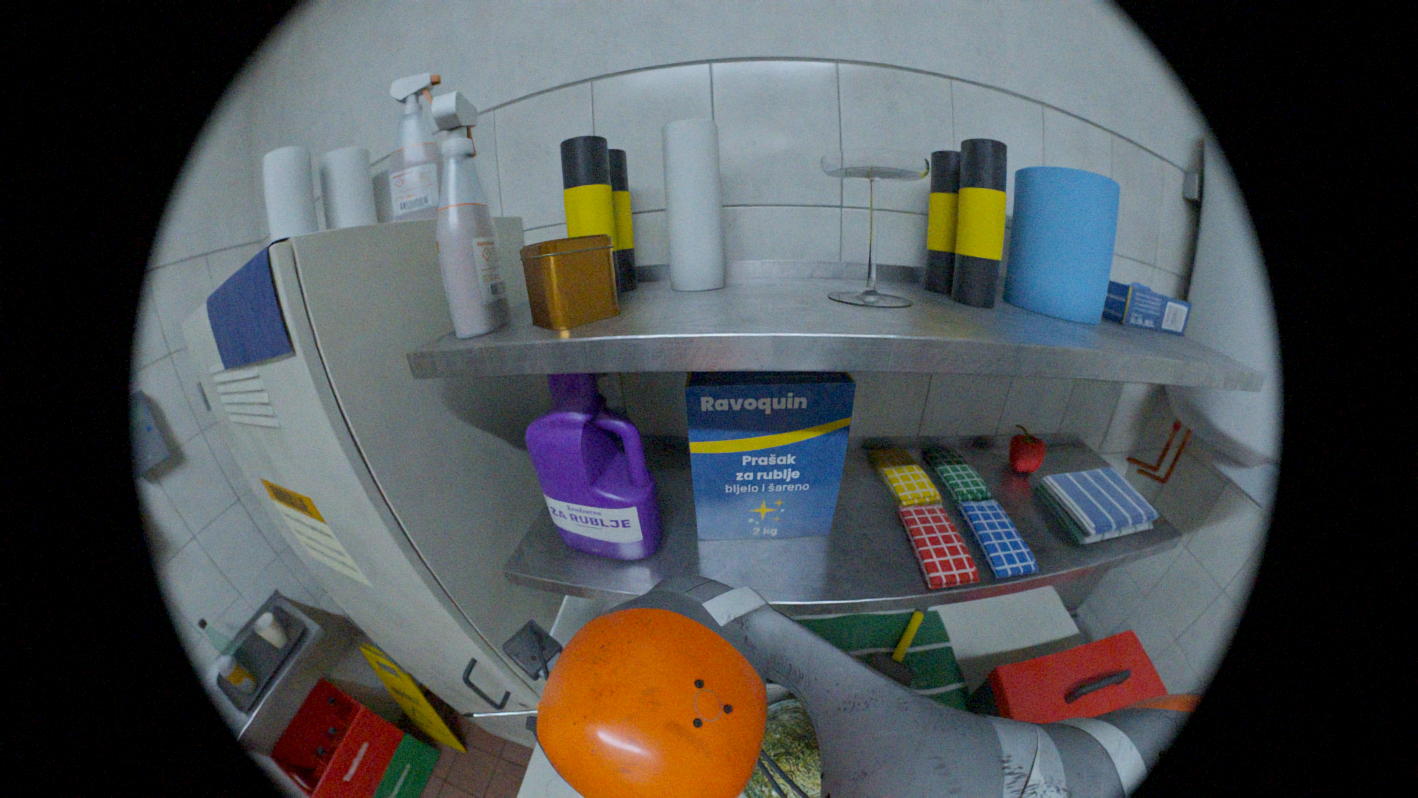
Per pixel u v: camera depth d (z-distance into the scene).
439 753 0.899
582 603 0.705
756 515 0.494
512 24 0.395
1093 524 0.380
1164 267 0.412
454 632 0.424
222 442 0.536
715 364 0.281
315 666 0.703
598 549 0.481
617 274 0.443
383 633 0.564
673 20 0.396
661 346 0.279
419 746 0.823
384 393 0.325
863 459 0.676
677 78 0.446
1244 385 0.184
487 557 0.496
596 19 0.397
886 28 0.360
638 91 0.461
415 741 0.814
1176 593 0.497
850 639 0.707
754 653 0.188
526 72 0.444
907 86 0.405
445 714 1.083
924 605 0.400
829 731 0.147
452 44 0.406
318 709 0.627
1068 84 0.319
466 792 0.790
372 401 0.308
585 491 0.430
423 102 0.462
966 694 0.519
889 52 0.381
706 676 0.145
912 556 0.452
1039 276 0.351
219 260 0.471
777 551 0.491
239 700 0.303
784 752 0.376
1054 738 0.084
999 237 0.329
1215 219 0.243
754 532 0.509
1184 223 0.349
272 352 0.216
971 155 0.305
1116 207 0.255
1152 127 0.287
